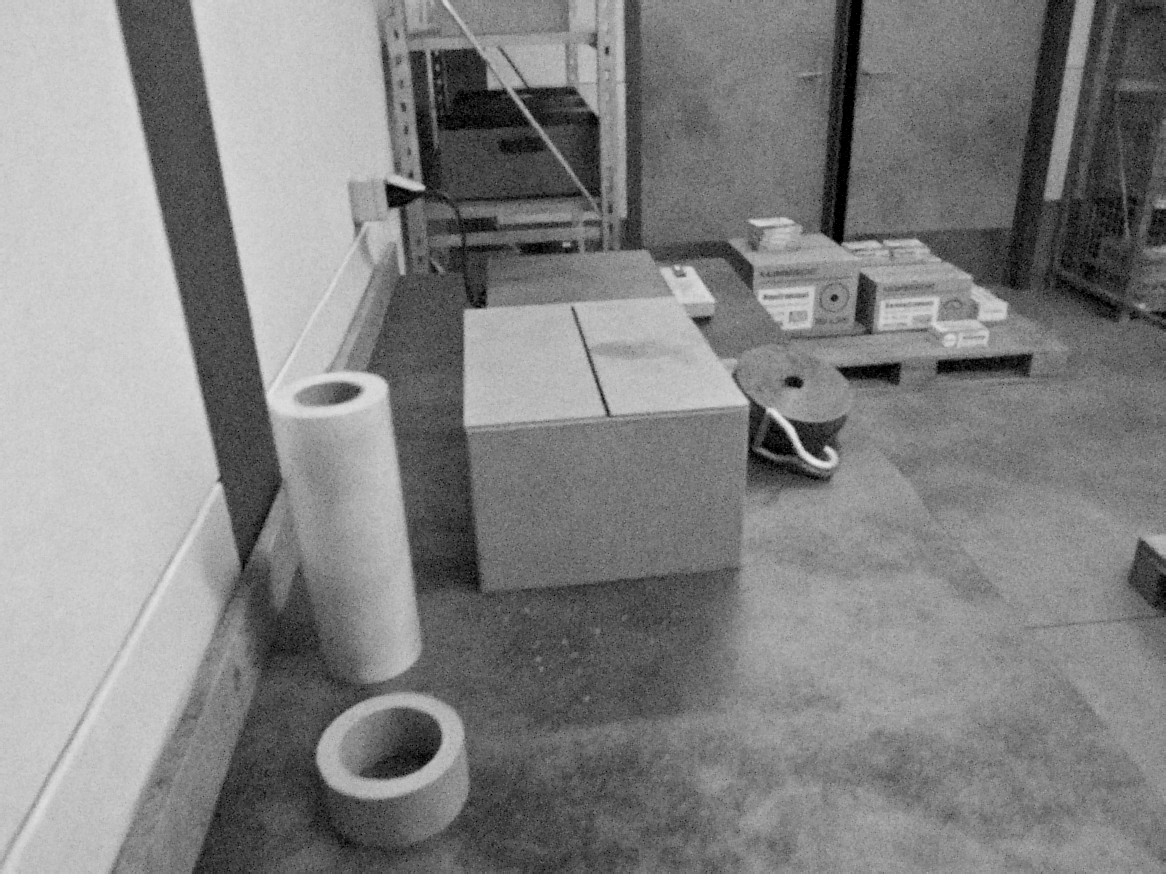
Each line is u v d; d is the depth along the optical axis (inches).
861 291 150.02
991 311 151.14
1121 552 99.99
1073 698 29.62
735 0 160.08
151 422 26.57
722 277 73.16
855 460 44.84
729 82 165.98
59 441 21.20
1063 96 167.70
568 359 38.33
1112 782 26.45
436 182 100.59
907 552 37.54
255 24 40.23
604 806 26.39
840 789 26.65
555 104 111.52
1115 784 26.37
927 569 36.42
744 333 61.41
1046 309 173.22
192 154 31.16
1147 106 169.70
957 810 25.80
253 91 39.35
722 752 28.11
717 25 161.62
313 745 28.87
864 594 35.09
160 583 26.78
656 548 35.96
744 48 163.66
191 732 25.60
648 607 34.80
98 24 24.46
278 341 41.09
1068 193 173.97
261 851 25.27
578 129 88.41
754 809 26.11
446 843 25.38
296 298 44.89
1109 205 177.58
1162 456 119.47
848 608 34.34
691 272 69.30
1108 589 94.06
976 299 152.11
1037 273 182.51
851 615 33.96
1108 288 171.70
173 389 28.41
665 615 34.33
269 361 39.43
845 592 35.24
